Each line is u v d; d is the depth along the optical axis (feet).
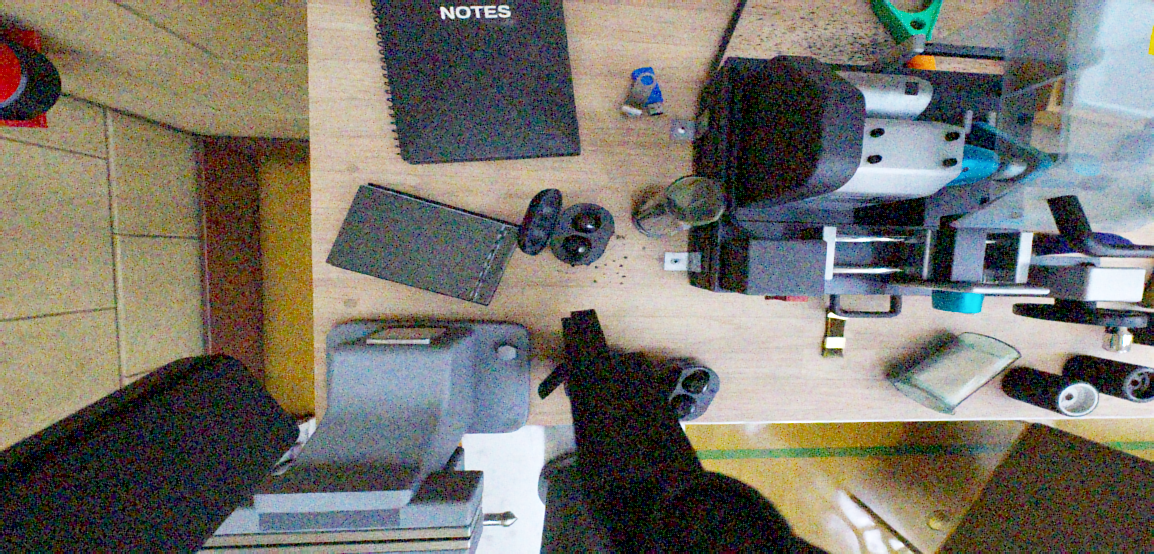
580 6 0.911
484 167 0.923
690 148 0.958
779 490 4.142
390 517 0.556
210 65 1.819
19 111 1.514
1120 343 0.709
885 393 1.054
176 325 2.856
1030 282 0.811
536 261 0.950
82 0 1.353
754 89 0.730
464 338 0.817
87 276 2.328
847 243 0.825
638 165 0.951
